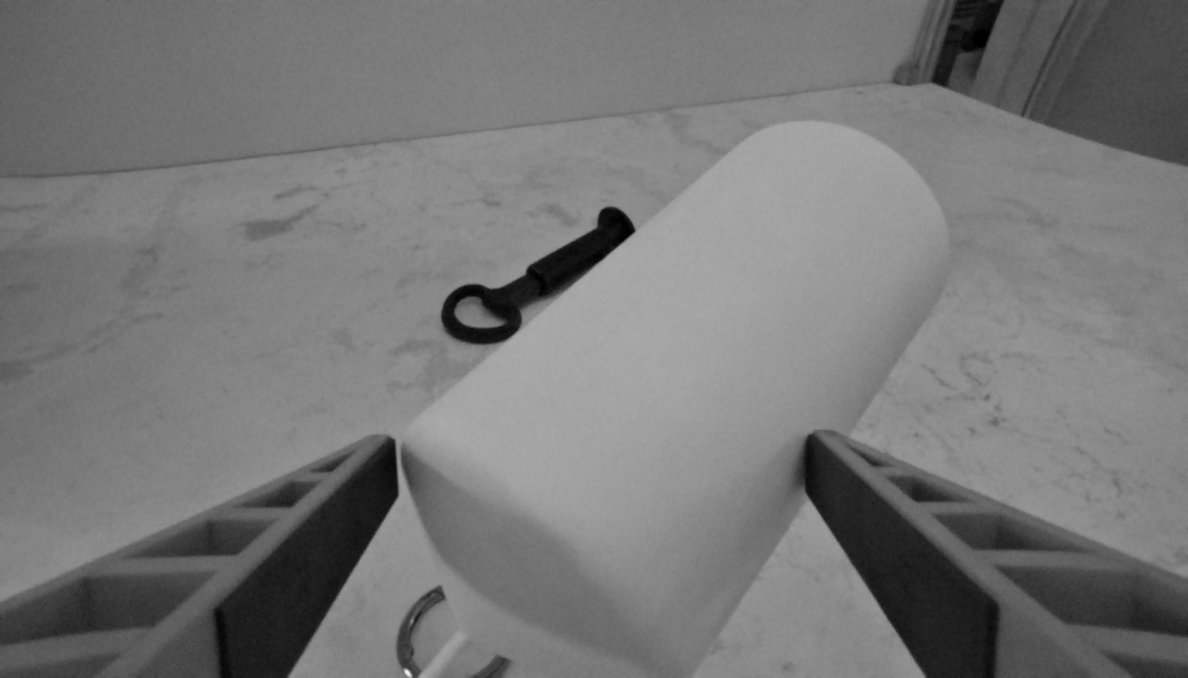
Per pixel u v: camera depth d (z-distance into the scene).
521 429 0.109
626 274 0.137
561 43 0.665
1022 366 0.392
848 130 0.167
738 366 0.122
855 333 0.140
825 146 0.163
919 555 0.084
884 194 0.156
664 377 0.117
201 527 0.090
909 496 0.105
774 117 0.723
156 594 0.078
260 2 0.563
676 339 0.122
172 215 0.534
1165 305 0.442
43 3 0.529
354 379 0.378
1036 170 0.614
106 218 0.529
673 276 0.133
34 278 0.459
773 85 0.772
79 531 0.298
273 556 0.082
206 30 0.562
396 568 0.283
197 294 0.445
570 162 0.625
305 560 0.089
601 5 0.658
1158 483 0.325
